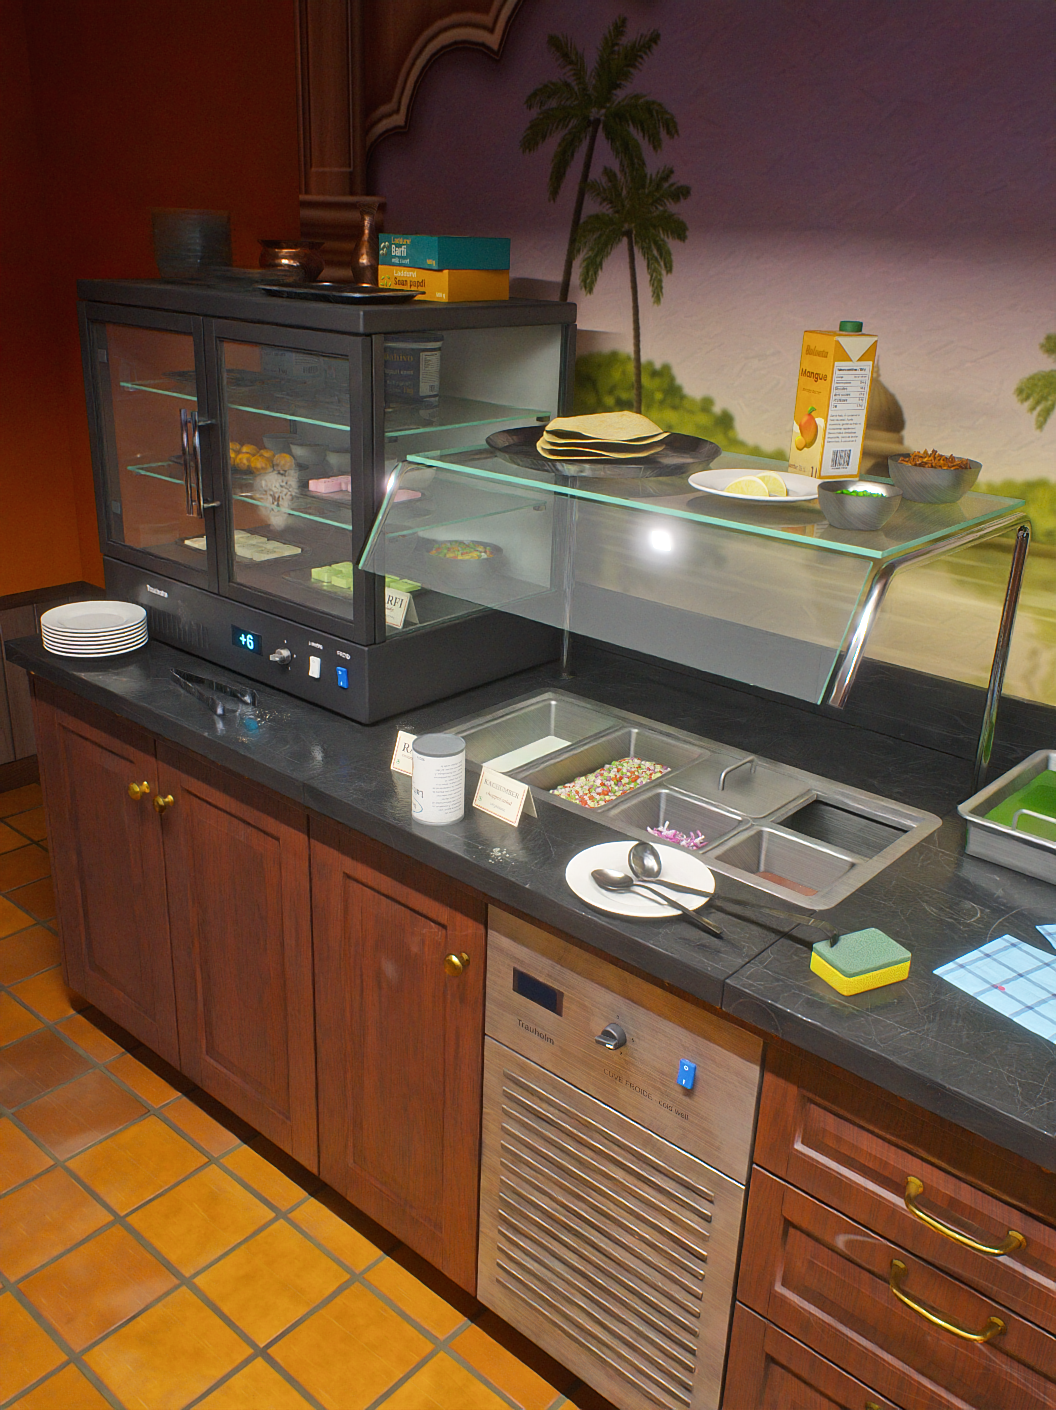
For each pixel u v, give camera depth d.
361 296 1.874
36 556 3.679
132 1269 2.116
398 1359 1.969
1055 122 1.711
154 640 2.420
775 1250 1.501
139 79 3.009
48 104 3.287
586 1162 1.688
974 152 1.789
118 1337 1.990
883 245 1.909
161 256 3.131
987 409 1.867
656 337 2.221
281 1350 1.977
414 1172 1.982
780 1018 1.353
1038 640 1.904
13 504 3.583
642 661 2.430
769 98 1.971
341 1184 2.140
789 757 1.989
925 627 2.021
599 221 2.239
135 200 3.143
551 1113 1.716
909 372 1.932
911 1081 1.261
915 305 1.900
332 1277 2.114
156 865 2.293
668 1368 1.683
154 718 2.083
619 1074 1.604
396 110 2.492
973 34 1.752
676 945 1.456
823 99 1.914
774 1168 1.468
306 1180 2.320
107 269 3.302
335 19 2.539
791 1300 1.506
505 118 2.320
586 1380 1.816
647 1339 1.697
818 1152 1.427
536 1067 1.712
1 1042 2.674
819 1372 1.503
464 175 2.419
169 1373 1.932
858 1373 1.462
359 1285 2.100
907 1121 1.325
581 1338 1.799
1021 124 1.739
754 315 2.082
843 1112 1.379
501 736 2.124
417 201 2.516
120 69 3.048
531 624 2.284
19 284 3.430
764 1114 1.456
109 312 2.215
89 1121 2.452
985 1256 1.304
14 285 3.420
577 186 2.252
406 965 1.856
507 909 1.650
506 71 2.292
